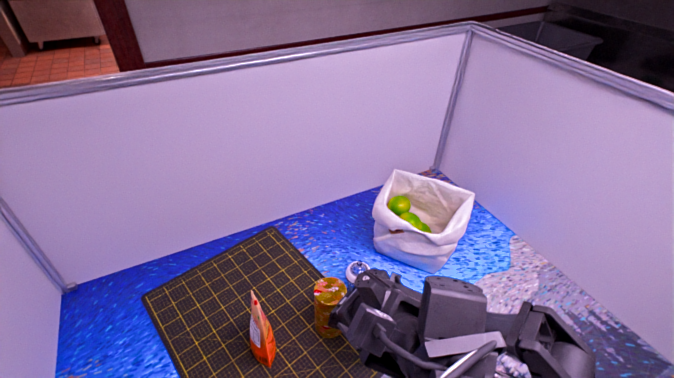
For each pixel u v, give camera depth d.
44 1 4.132
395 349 0.358
